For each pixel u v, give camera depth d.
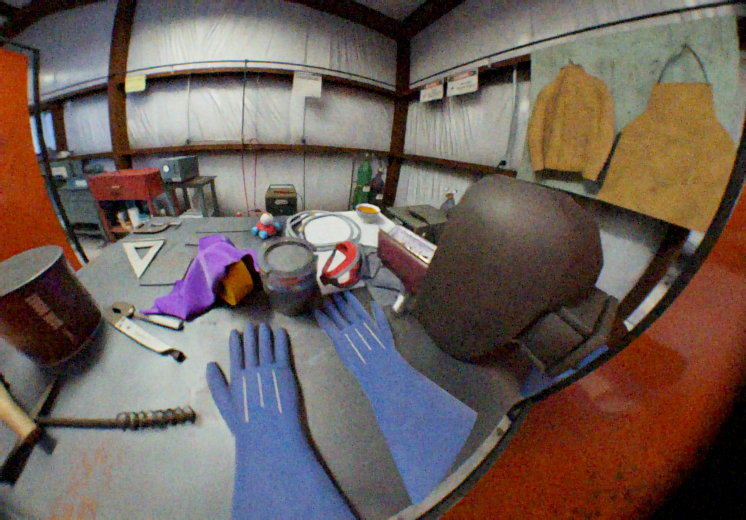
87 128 1.080
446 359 0.158
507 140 0.886
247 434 0.066
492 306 0.113
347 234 0.588
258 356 0.167
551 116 0.470
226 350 0.173
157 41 1.128
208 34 1.326
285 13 1.481
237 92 1.710
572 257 0.059
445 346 0.168
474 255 0.149
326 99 2.036
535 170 0.609
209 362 0.139
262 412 0.092
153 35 1.074
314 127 2.123
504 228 0.121
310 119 2.074
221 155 1.902
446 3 0.998
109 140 1.284
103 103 1.096
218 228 0.538
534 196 0.107
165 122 1.529
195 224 0.546
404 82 2.028
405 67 1.952
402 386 0.123
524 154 0.721
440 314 0.184
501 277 0.112
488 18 0.750
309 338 0.219
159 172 1.303
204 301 0.236
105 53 0.872
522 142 0.817
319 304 0.294
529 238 0.096
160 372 0.104
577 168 0.372
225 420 0.076
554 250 0.073
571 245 0.062
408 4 1.319
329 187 2.462
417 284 0.294
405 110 2.178
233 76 1.640
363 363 0.161
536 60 0.483
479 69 0.931
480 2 0.737
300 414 0.104
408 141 2.268
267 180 2.176
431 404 0.094
